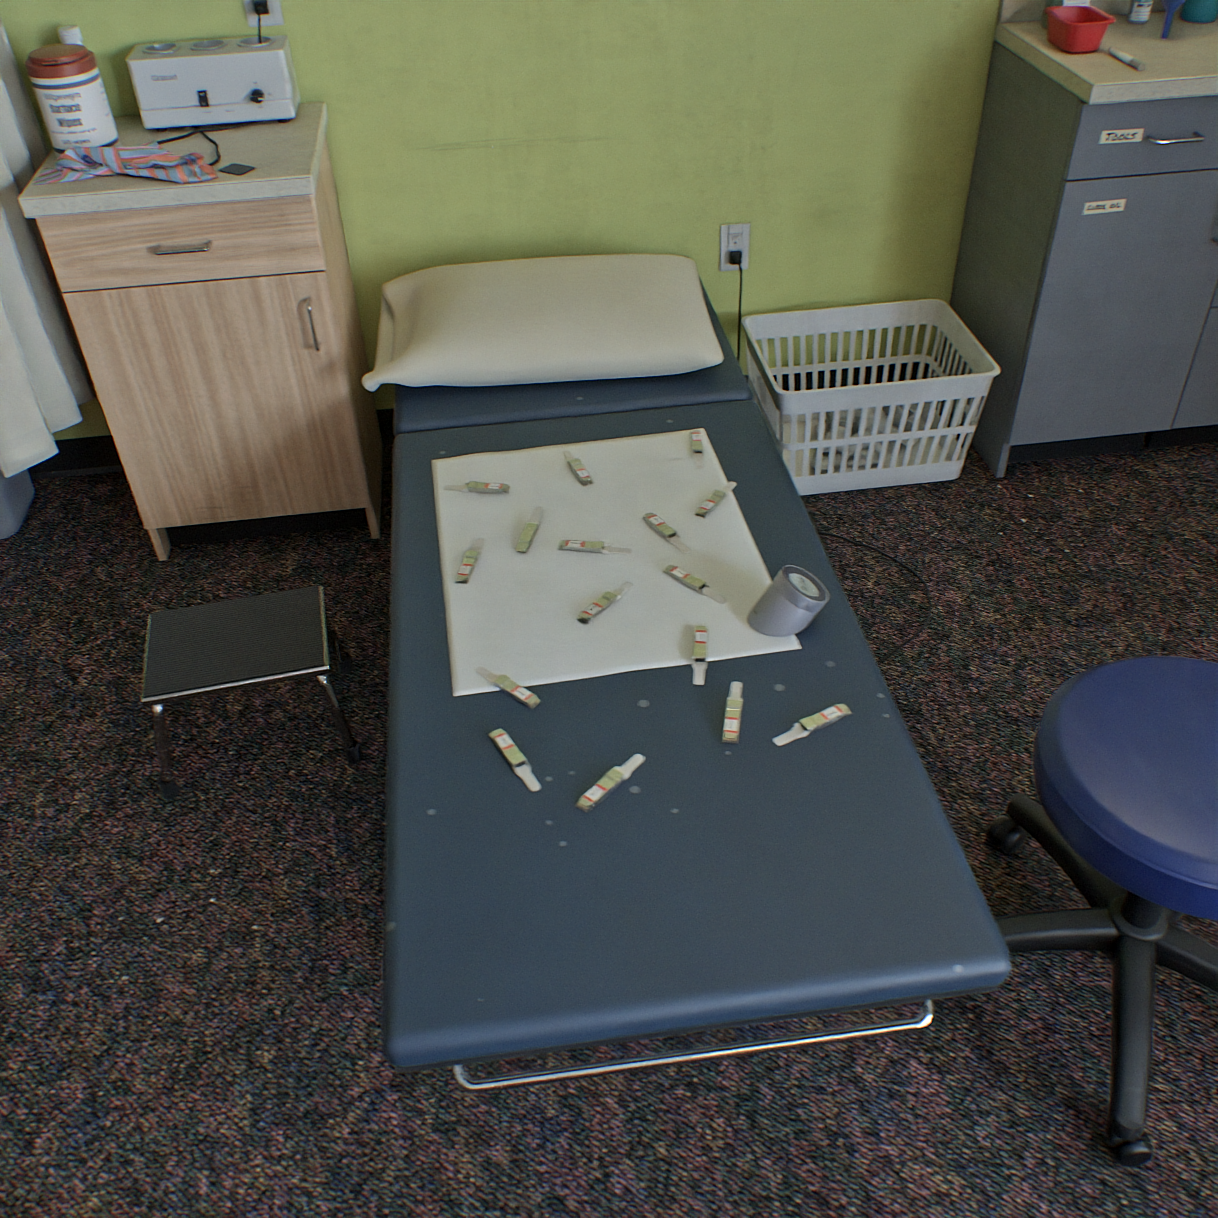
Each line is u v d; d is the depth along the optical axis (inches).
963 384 102.40
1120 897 66.55
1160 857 52.85
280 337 91.91
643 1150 62.54
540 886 54.11
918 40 100.48
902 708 87.33
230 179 83.49
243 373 93.44
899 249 112.56
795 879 53.93
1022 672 89.88
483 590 71.09
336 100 97.52
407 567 73.15
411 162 101.49
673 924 52.28
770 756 59.86
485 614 69.33
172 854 79.04
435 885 54.36
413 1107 64.81
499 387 90.36
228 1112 64.95
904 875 53.90
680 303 91.60
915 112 104.38
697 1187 60.96
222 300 89.41
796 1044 53.81
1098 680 61.14
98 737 87.85
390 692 64.96
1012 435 106.47
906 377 117.65
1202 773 55.80
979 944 50.96
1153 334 101.56
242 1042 68.19
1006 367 105.61
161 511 100.56
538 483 79.88
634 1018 49.18
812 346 118.05
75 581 102.79
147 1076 66.76
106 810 82.26
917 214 110.53
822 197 108.27
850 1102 64.19
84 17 91.30
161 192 83.03
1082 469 110.93
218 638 82.25
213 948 73.20
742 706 62.71
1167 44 93.27
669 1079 65.56
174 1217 60.69
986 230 106.65
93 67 84.66
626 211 106.72
